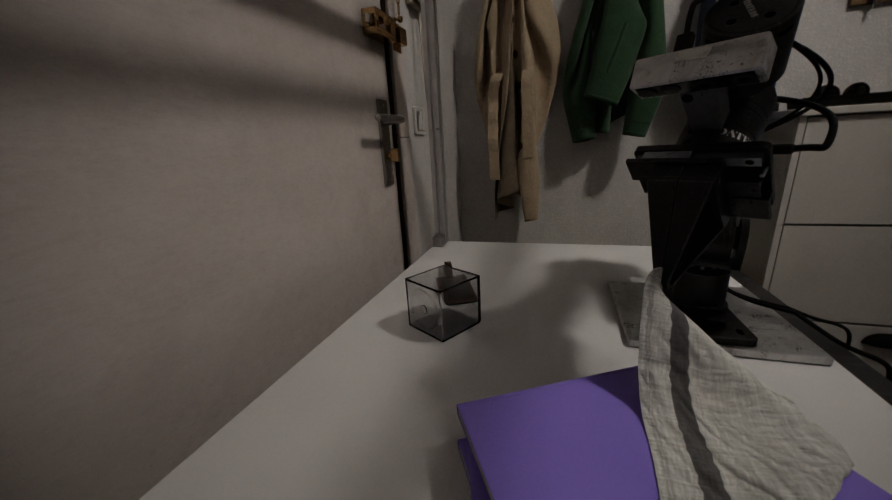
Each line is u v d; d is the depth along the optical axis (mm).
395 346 492
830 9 1111
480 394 389
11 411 315
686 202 300
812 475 218
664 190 312
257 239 561
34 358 327
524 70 1275
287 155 614
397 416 364
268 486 295
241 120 524
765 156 279
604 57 1184
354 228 820
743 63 250
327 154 716
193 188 461
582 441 265
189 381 467
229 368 523
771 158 280
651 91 304
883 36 1095
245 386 551
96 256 368
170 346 442
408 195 1063
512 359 448
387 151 940
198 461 323
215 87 484
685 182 299
